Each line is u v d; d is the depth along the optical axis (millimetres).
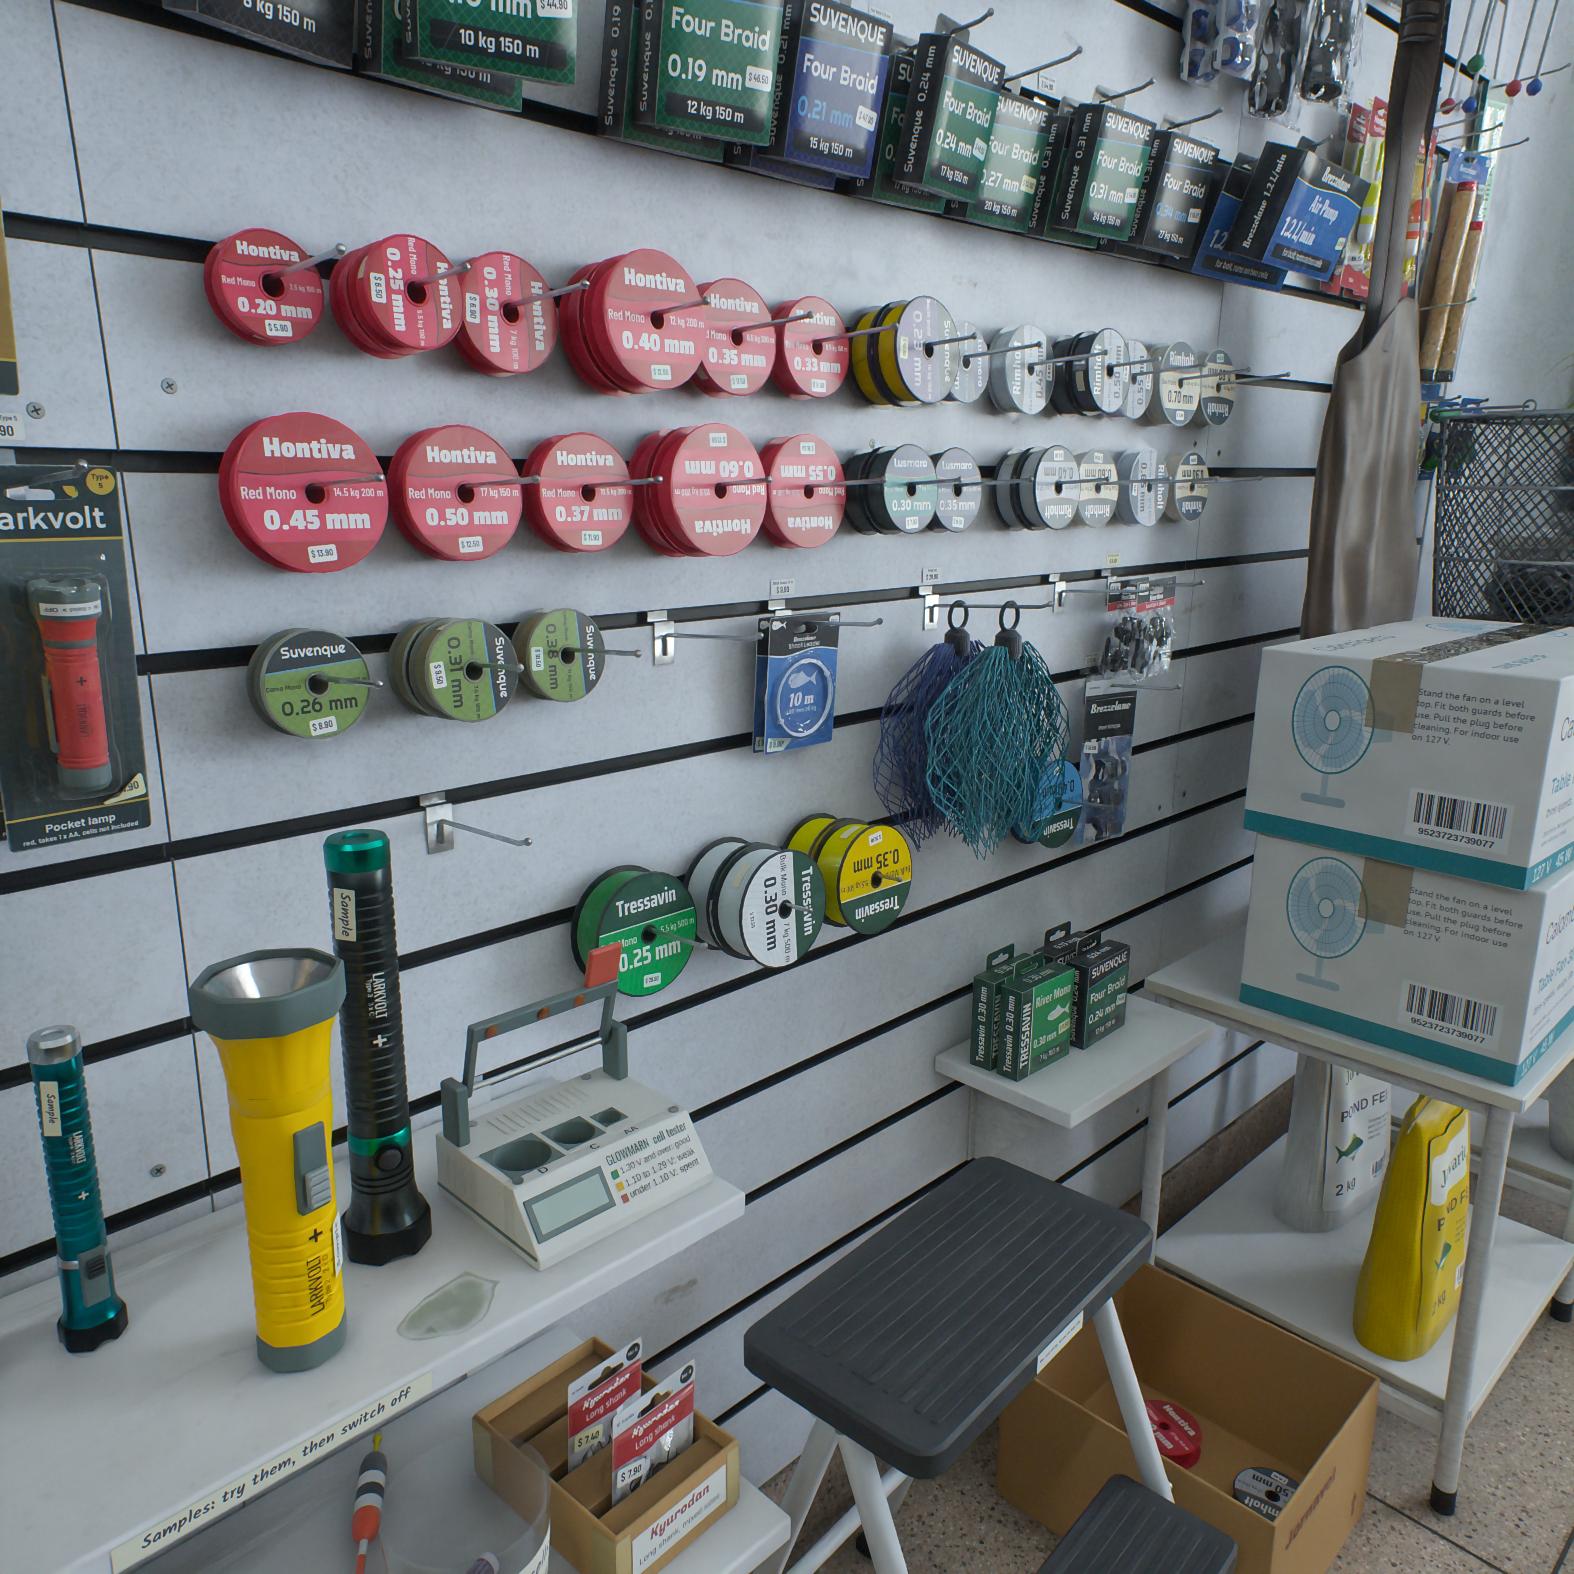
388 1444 888
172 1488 576
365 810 822
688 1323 1127
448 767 845
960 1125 1393
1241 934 1661
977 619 1239
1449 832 1244
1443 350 1858
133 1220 756
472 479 785
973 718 1094
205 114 671
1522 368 2294
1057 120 1109
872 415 1077
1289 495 1682
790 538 989
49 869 696
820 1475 974
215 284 675
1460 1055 1288
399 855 831
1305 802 1345
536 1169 752
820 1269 1255
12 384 620
